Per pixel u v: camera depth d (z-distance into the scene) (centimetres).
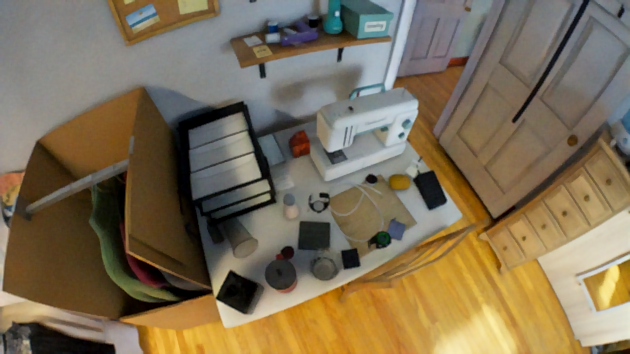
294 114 108.9
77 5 35.1
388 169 96.1
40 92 43.8
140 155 50.1
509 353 102.5
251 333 119.9
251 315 64.5
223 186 68.8
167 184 62.2
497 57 118.4
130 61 57.2
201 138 79.7
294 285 58.4
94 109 56.9
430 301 130.3
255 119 101.4
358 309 129.5
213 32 64.0
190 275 58.0
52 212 52.1
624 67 43.2
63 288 45.7
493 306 123.7
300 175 93.8
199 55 68.0
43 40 34.6
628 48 37.4
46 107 48.5
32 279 34.3
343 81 104.3
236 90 85.6
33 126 48.8
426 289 134.9
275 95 95.6
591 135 72.9
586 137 76.3
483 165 160.5
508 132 130.3
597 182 62.2
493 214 160.4
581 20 56.2
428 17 203.6
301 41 64.9
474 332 115.4
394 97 78.7
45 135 50.7
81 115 55.4
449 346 112.4
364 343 117.7
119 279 53.1
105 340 76.7
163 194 57.2
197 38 63.1
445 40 236.3
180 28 57.9
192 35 61.5
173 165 72.2
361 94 116.0
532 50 93.0
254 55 61.1
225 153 75.9
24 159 53.1
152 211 47.9
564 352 90.5
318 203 85.9
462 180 183.1
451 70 287.7
